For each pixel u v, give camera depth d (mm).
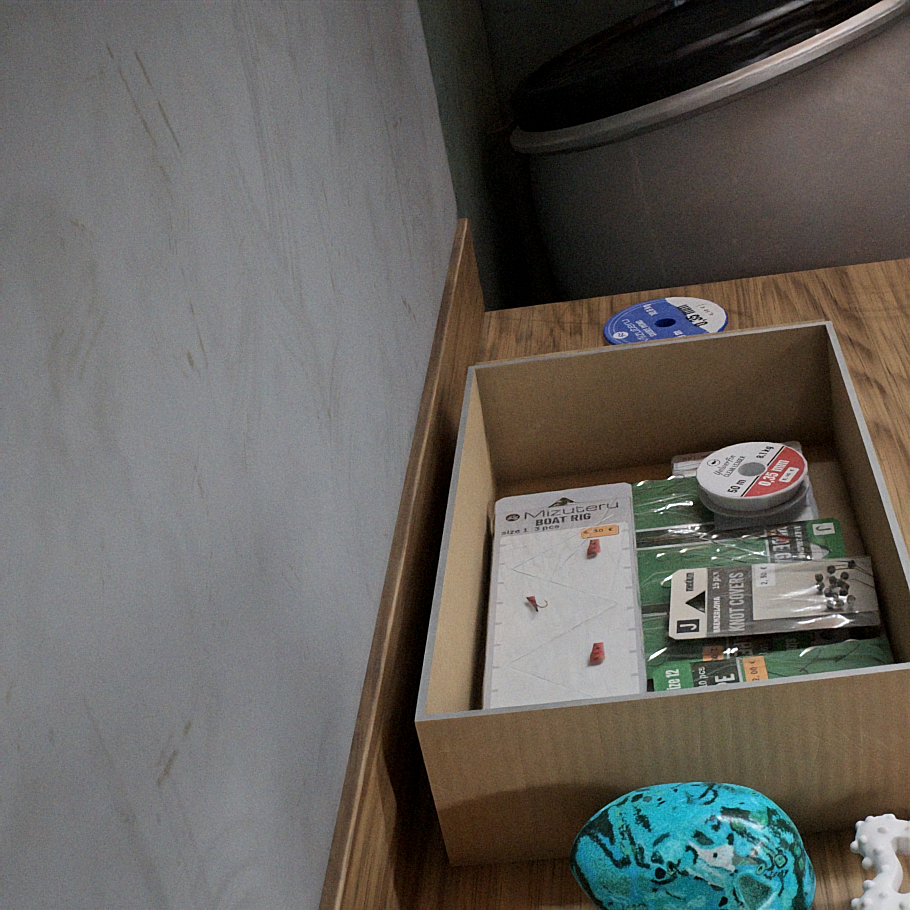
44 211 392
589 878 598
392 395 838
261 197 612
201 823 453
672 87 1300
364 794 631
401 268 914
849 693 629
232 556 519
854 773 649
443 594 737
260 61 634
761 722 639
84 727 378
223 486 518
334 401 698
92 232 424
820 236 1297
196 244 520
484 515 909
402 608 758
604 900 594
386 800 670
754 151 1290
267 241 614
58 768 359
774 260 1310
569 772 659
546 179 1452
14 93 379
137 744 411
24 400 367
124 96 462
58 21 413
